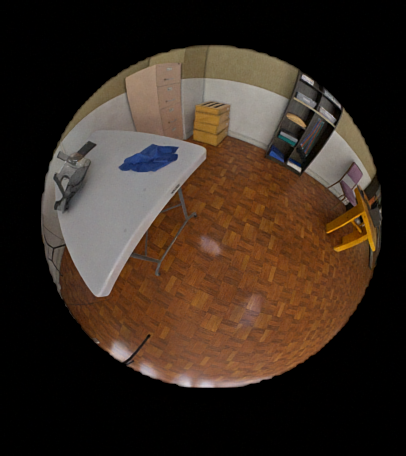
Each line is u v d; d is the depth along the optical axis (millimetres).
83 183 377
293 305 821
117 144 516
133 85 616
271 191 1389
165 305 782
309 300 830
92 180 387
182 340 648
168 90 835
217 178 1390
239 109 1404
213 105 1259
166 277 888
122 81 470
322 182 1639
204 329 719
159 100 856
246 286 908
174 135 1480
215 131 1478
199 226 1112
